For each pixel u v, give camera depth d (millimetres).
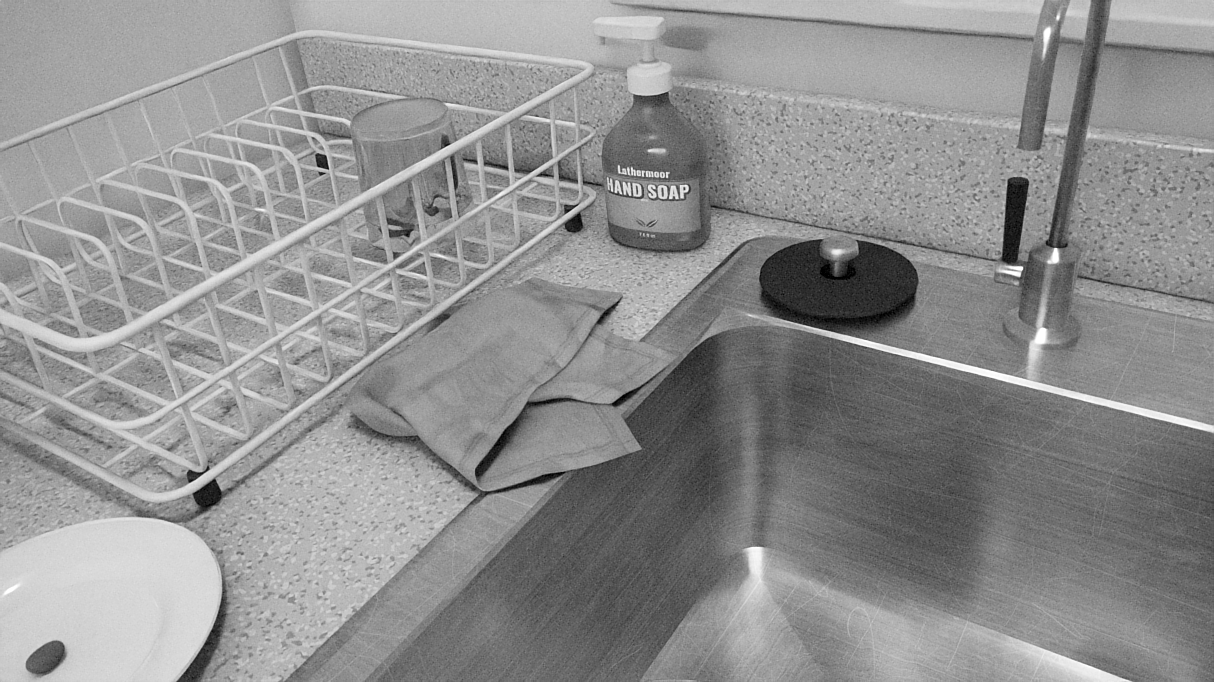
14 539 515
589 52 791
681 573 670
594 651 585
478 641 479
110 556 478
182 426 588
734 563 712
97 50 807
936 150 654
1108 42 561
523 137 850
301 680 418
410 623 440
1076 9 564
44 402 622
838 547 691
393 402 550
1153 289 624
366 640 434
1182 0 563
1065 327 577
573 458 525
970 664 630
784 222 748
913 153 664
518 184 666
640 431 576
